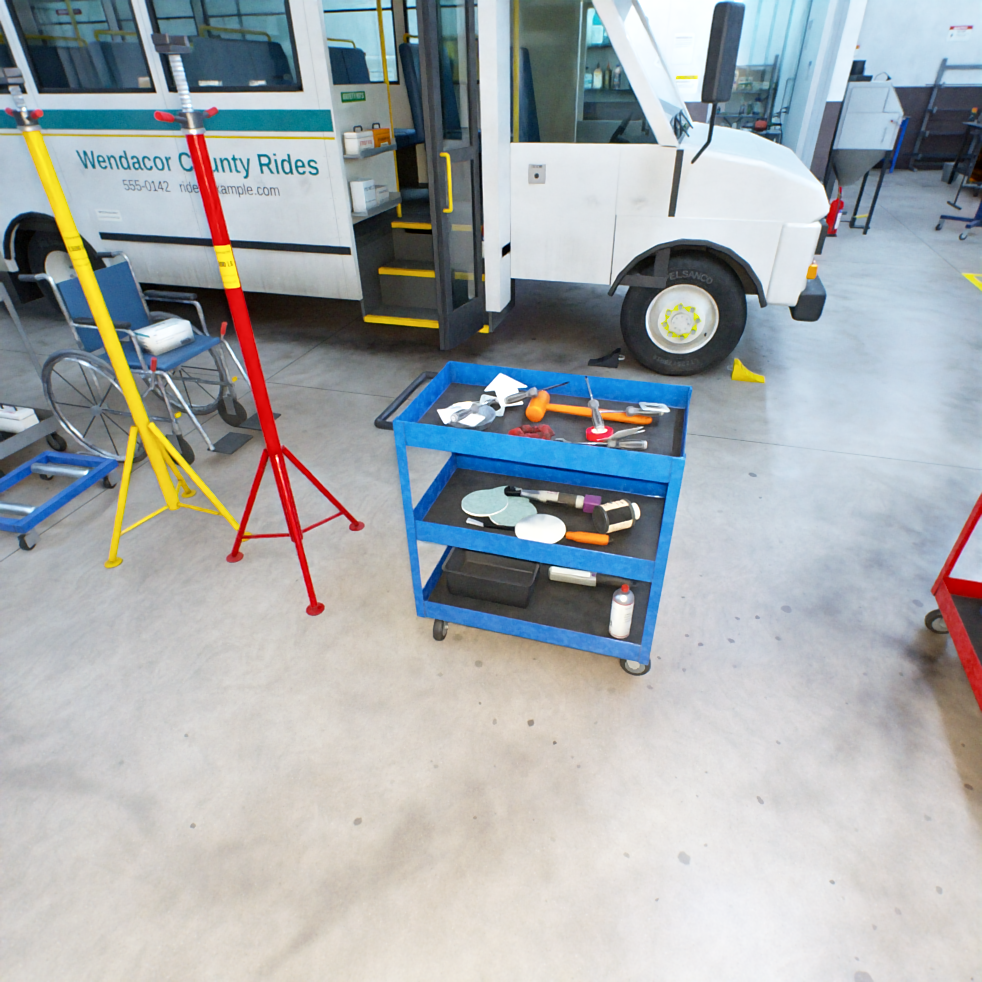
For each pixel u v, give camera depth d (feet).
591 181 11.258
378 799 5.462
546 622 6.610
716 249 11.214
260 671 6.654
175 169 12.618
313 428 11.231
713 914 4.686
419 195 17.011
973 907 4.704
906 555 8.108
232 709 6.258
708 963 4.429
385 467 10.084
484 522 6.311
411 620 7.249
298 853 5.091
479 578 6.635
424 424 5.319
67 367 13.754
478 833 5.207
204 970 4.431
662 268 11.743
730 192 10.776
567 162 11.200
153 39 4.880
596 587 7.049
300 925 4.659
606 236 11.699
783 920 4.648
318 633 7.098
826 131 21.840
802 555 8.133
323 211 12.212
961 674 6.509
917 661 6.659
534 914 4.701
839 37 20.380
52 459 9.747
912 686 6.391
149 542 8.528
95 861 5.058
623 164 10.964
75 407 12.070
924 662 6.646
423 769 5.693
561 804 5.405
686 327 12.084
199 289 18.701
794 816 5.293
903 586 7.624
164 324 9.782
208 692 6.435
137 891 4.867
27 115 5.867
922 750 5.790
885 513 8.878
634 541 6.026
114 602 7.559
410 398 12.223
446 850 5.096
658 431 5.637
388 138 12.666
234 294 6.086
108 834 5.237
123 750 5.891
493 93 10.258
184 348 9.808
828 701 6.251
